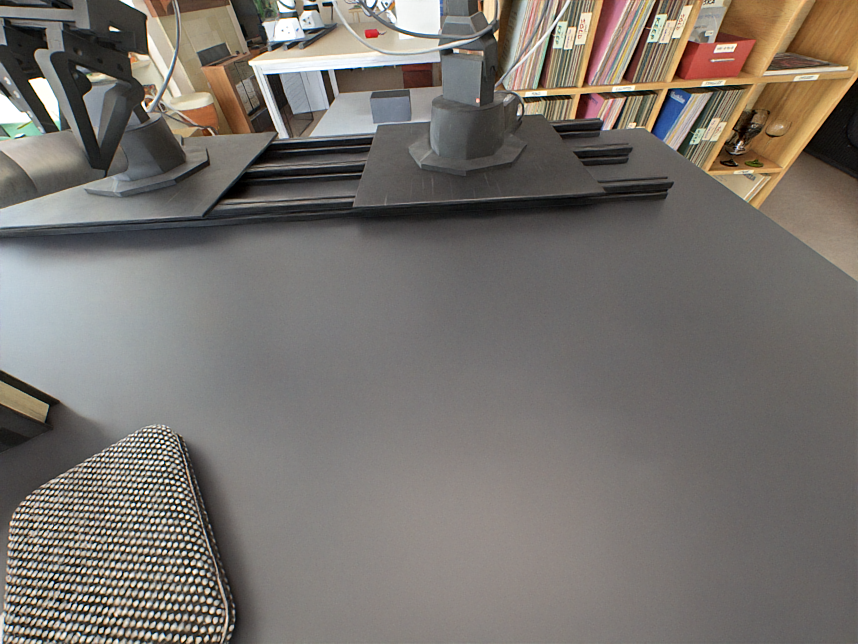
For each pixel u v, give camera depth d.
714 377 0.297
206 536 0.218
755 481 0.238
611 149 0.592
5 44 0.237
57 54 0.214
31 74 0.317
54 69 0.215
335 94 3.602
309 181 0.629
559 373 0.309
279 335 0.363
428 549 0.221
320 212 0.523
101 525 0.211
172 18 2.585
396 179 0.537
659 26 1.140
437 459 0.261
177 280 0.442
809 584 0.198
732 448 0.255
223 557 0.224
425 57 1.958
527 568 0.211
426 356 0.332
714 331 0.333
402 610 0.201
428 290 0.400
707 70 1.238
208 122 2.604
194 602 0.184
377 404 0.298
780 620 0.189
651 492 0.237
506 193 0.483
